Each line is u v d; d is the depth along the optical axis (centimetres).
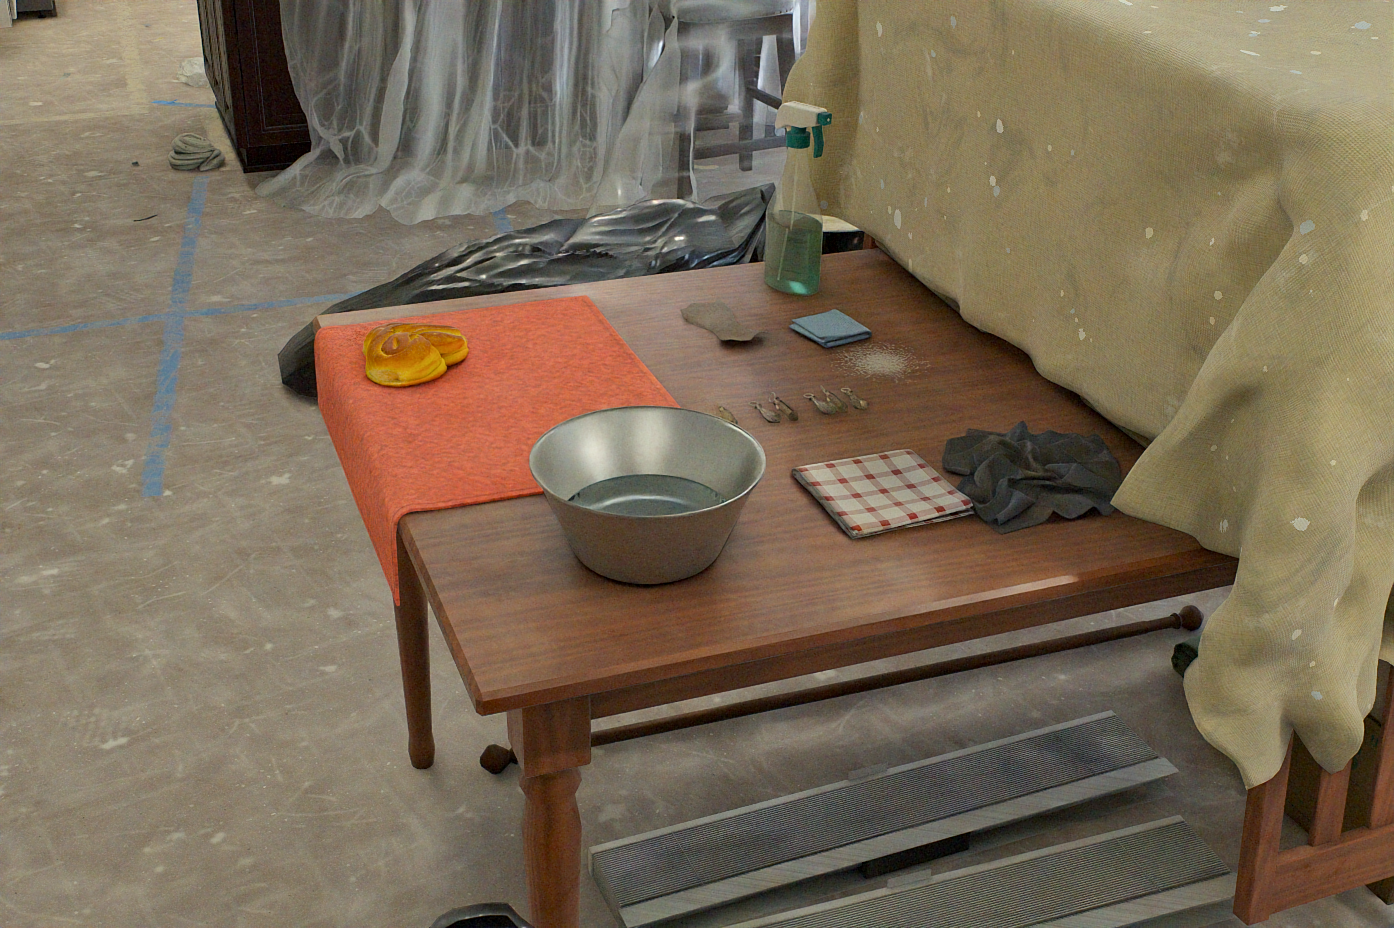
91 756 264.6
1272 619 163.5
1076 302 204.0
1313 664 171.0
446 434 201.2
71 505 336.0
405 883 240.4
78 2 734.3
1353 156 154.9
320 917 233.9
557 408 208.1
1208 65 174.2
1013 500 187.1
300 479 347.7
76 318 420.6
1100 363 201.6
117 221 484.7
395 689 282.5
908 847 242.4
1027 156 208.6
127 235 474.5
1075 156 199.1
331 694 280.8
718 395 213.3
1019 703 282.6
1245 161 170.7
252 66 503.9
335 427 219.6
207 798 256.2
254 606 304.3
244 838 248.2
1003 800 252.8
